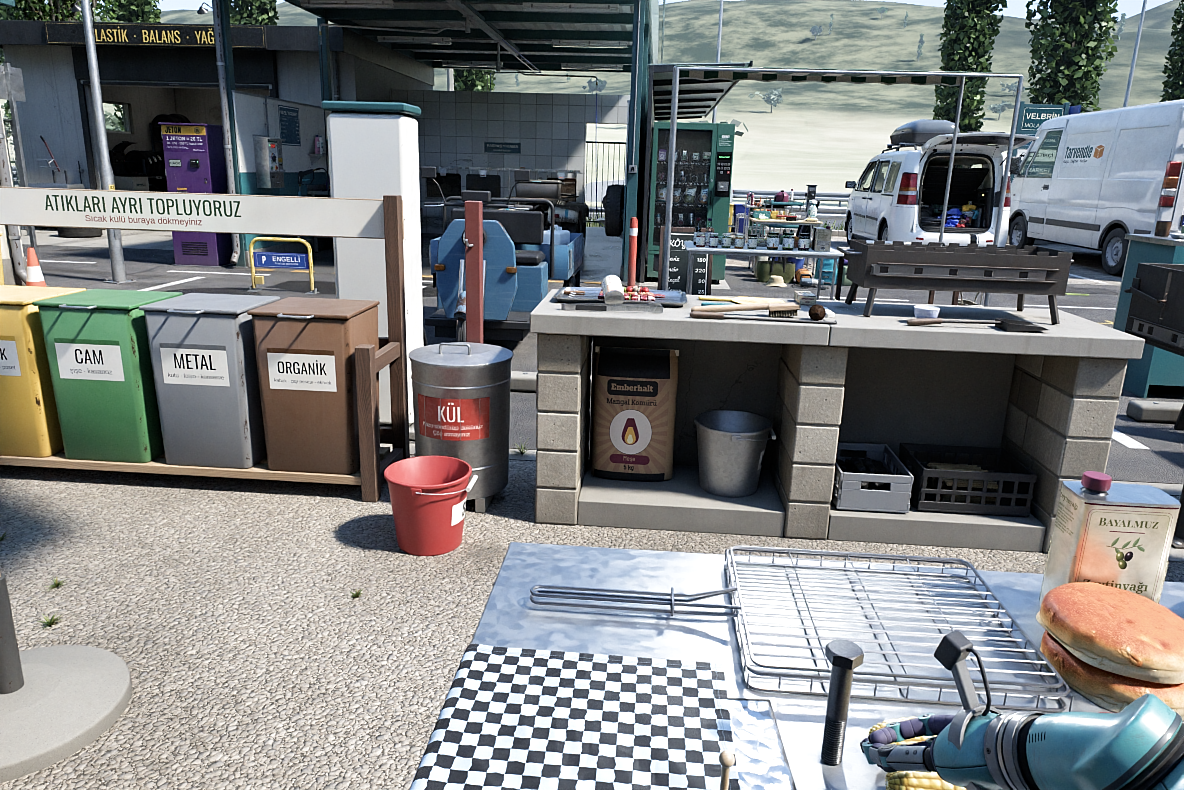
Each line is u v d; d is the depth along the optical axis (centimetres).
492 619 101.1
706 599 107.4
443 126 1509.8
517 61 1612.2
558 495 299.5
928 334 271.2
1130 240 531.0
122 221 342.4
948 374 322.7
